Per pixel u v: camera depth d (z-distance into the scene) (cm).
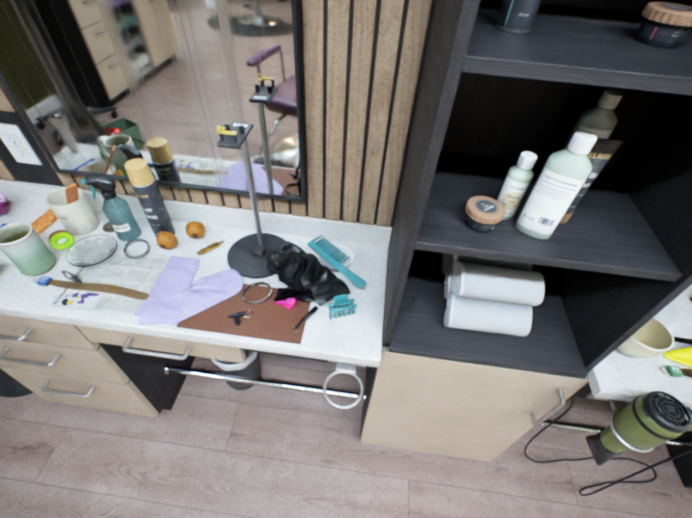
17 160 104.6
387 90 77.7
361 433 135.0
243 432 147.5
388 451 145.5
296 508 130.9
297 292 94.3
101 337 96.4
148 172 92.1
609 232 69.4
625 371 85.4
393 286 77.1
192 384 159.9
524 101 76.4
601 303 82.7
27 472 134.0
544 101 75.9
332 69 75.9
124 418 148.7
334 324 89.9
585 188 64.9
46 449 139.5
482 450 128.3
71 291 92.4
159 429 146.5
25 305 88.9
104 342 98.3
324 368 168.4
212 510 129.1
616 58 44.8
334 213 104.0
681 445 133.4
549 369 84.7
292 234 110.8
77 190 96.6
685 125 66.0
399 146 86.6
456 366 88.4
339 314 89.5
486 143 84.1
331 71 76.2
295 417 152.6
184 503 130.1
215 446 143.4
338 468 140.4
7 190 112.1
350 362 86.3
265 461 140.7
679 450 146.5
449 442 126.6
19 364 117.8
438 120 47.3
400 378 96.5
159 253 103.0
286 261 90.7
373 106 80.5
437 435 123.1
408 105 79.4
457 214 70.6
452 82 43.8
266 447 144.1
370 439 134.4
